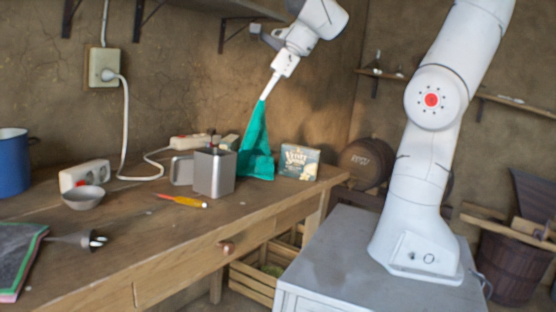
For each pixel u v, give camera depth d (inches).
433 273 23.99
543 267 62.97
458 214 92.93
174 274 23.00
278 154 38.70
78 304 14.32
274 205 28.66
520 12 67.09
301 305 21.61
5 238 16.22
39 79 27.08
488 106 80.39
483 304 20.92
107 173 28.10
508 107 77.15
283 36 33.36
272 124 66.97
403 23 87.28
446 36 19.27
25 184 23.57
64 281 14.50
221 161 27.15
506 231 67.49
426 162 22.37
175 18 38.91
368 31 93.96
